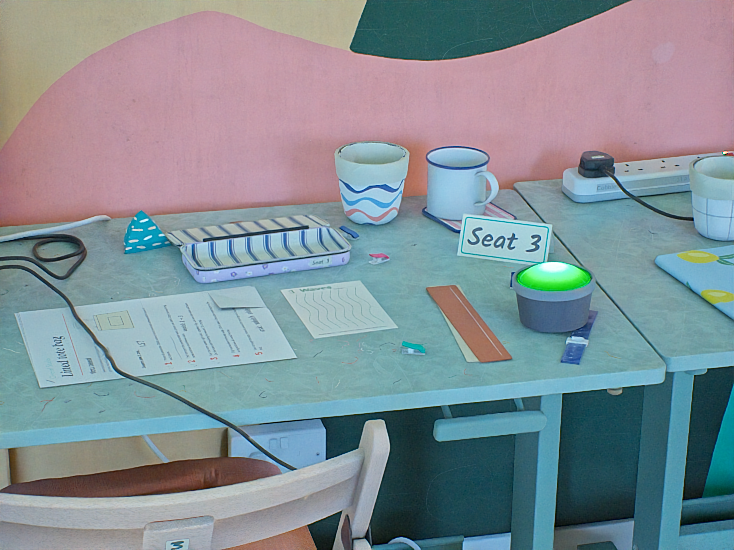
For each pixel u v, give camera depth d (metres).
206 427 2.012
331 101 2.610
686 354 2.155
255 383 2.073
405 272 2.370
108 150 2.561
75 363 2.112
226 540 1.947
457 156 2.569
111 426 1.985
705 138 2.773
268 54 2.561
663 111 2.739
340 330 2.203
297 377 2.088
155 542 1.913
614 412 2.928
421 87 2.634
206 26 2.525
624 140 2.743
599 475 2.969
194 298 2.284
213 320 2.224
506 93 2.668
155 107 2.553
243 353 2.141
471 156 2.563
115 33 2.499
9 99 2.500
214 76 2.555
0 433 1.958
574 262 2.407
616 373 2.109
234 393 2.050
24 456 2.716
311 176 2.648
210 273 2.323
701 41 2.708
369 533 2.035
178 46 2.526
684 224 2.535
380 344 2.171
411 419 2.845
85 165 2.562
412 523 2.921
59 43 2.486
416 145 2.667
